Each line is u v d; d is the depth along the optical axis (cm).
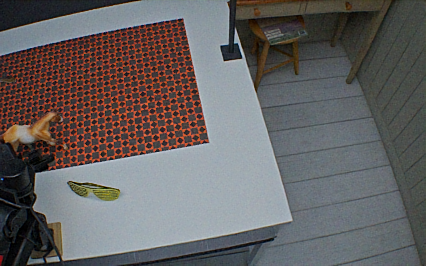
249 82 110.8
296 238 176.1
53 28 124.2
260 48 233.2
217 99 108.1
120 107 107.3
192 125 104.0
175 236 89.4
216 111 106.2
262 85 219.6
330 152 197.9
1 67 116.4
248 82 110.8
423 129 158.3
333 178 190.7
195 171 97.6
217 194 94.4
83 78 112.8
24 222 76.3
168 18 124.3
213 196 94.2
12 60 117.7
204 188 95.3
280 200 93.3
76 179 96.8
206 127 103.8
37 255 85.5
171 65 114.3
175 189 95.2
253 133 102.6
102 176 97.2
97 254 87.2
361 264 168.4
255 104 107.1
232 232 89.7
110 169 98.1
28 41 121.7
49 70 114.8
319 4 156.1
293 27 181.2
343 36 231.2
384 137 197.1
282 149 199.3
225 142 101.5
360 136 202.2
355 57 219.2
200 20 123.5
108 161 99.2
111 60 115.9
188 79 111.6
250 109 106.3
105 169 98.1
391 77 181.3
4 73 115.1
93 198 94.2
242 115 105.4
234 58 114.2
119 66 114.6
